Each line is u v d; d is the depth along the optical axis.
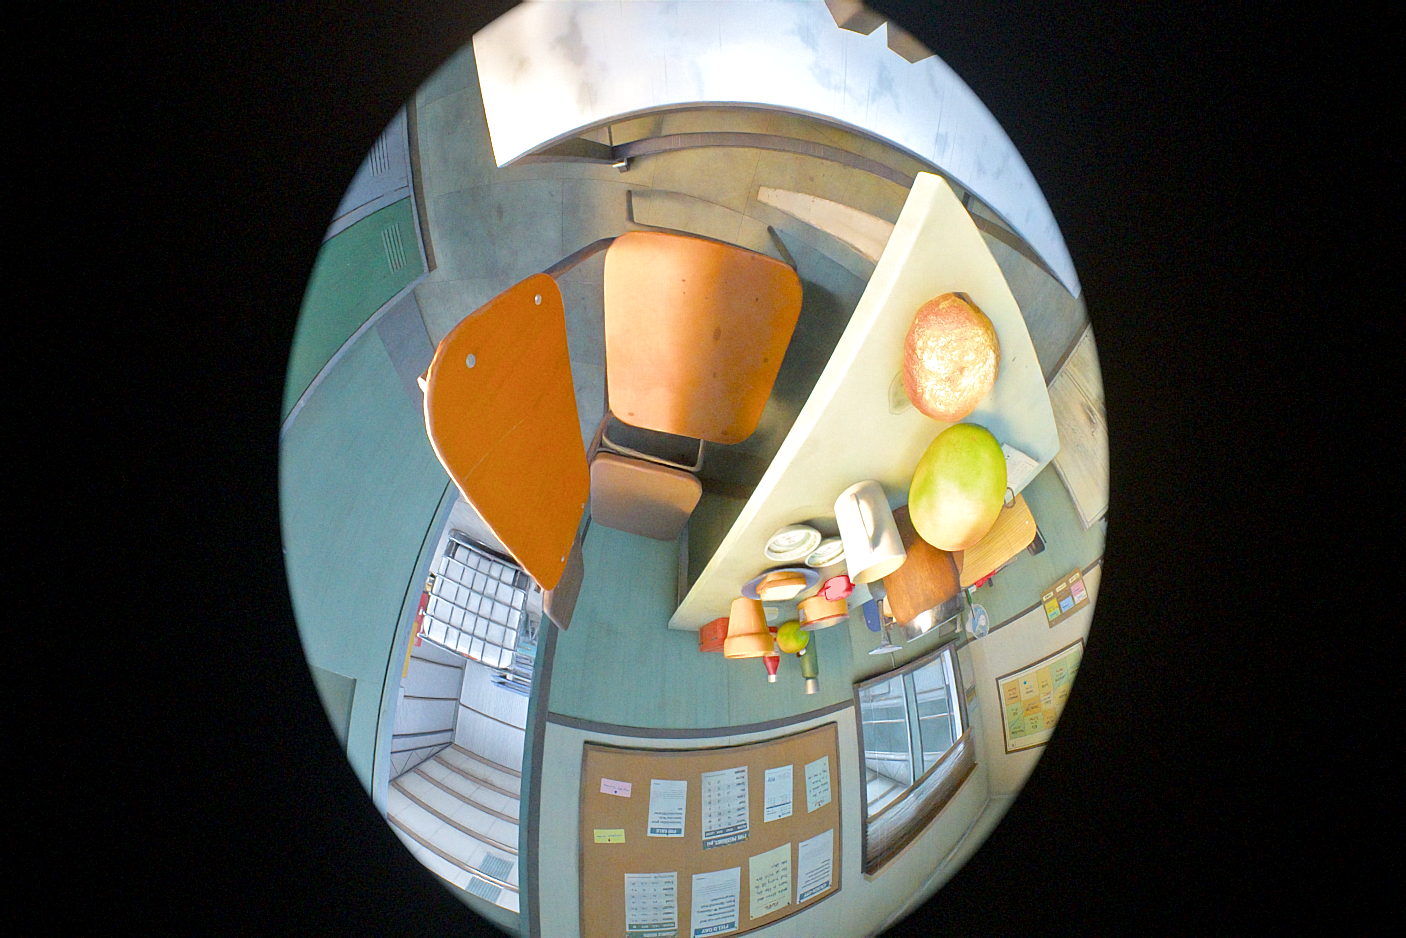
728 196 0.586
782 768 0.793
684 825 0.619
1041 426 0.187
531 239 0.627
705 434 0.655
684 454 1.386
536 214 0.574
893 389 0.198
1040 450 0.224
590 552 1.135
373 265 0.298
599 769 0.675
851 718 0.954
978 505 0.158
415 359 0.712
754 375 0.530
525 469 0.261
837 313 0.814
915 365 0.151
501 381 0.191
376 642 0.480
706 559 1.270
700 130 0.455
